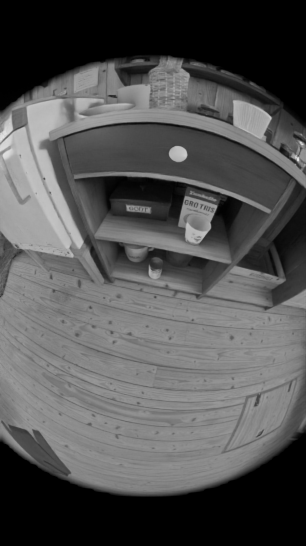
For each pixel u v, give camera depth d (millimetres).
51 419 400
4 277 849
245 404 495
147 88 113
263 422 341
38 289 849
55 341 696
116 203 500
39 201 270
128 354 701
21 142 100
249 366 637
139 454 334
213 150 175
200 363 677
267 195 208
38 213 310
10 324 691
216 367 659
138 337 753
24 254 1000
